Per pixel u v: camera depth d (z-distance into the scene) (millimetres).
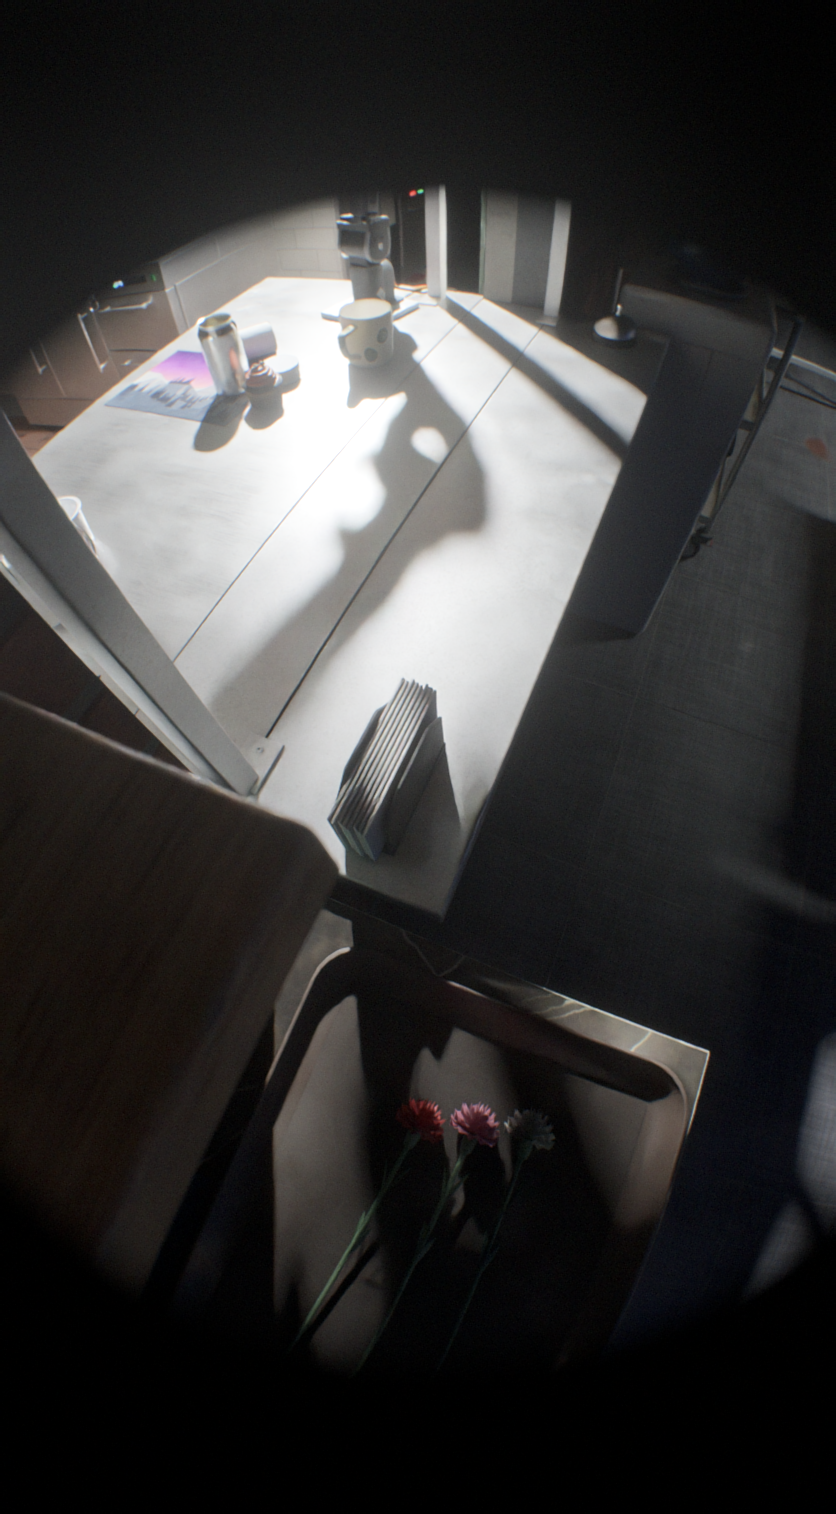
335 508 678
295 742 533
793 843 1428
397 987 451
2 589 226
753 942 1321
